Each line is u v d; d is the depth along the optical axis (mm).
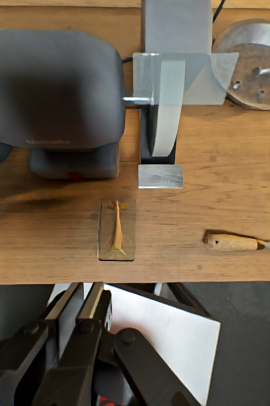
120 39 395
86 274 291
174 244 304
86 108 171
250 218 315
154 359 58
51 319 79
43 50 155
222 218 314
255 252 303
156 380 52
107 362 62
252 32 382
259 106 328
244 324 1086
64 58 155
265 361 1048
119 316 375
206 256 300
